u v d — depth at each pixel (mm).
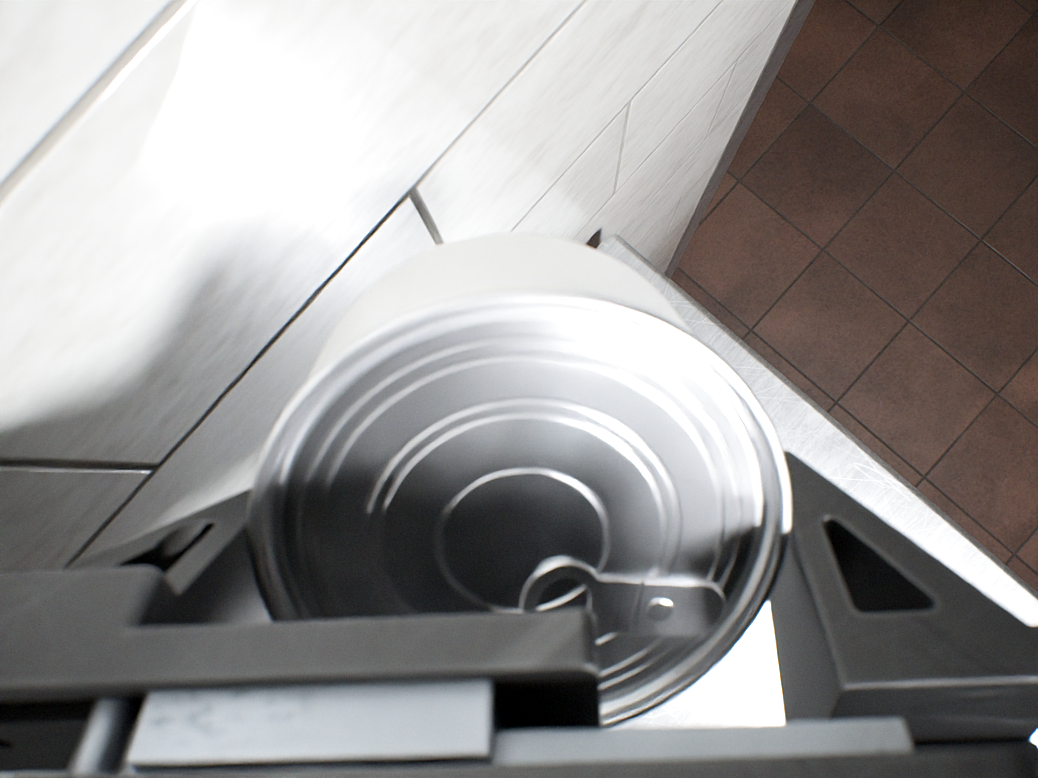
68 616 93
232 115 126
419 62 160
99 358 145
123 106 107
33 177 104
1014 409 1341
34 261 115
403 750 80
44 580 98
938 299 1367
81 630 92
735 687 395
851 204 1394
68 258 120
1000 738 114
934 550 394
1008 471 1332
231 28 113
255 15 115
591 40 226
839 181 1399
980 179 1381
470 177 228
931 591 111
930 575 113
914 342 1363
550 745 84
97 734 87
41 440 149
